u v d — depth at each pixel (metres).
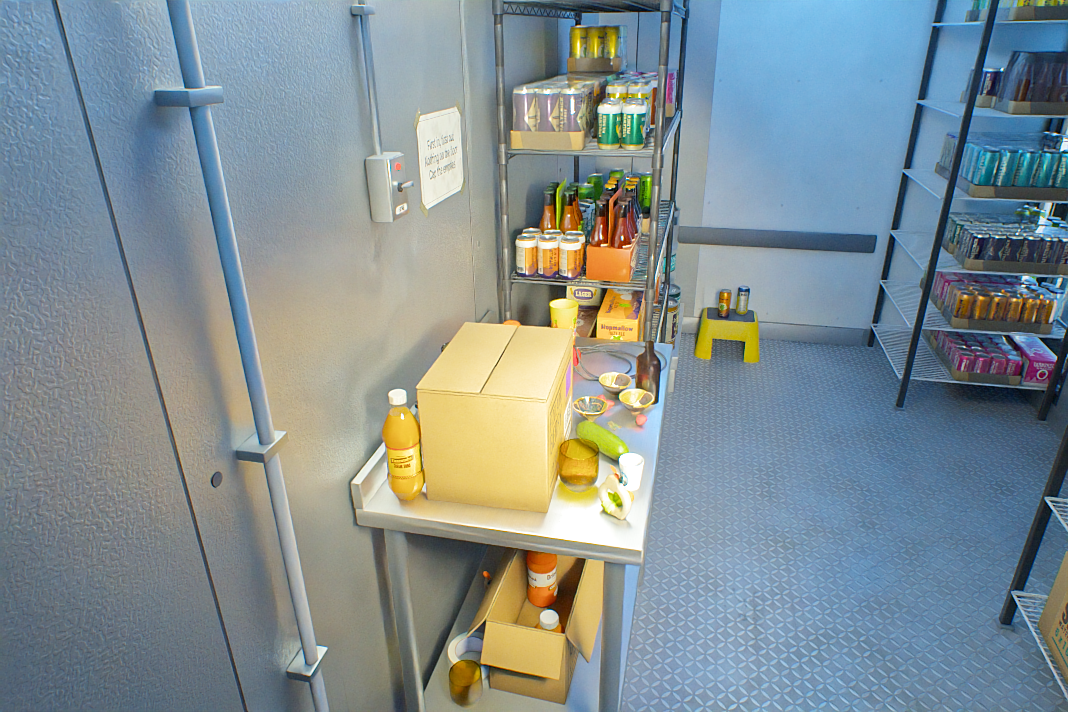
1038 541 1.997
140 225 0.772
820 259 3.900
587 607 1.659
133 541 0.801
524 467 1.265
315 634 1.239
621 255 2.050
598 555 1.231
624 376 1.736
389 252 1.404
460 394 1.227
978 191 2.944
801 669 2.010
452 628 1.856
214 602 0.954
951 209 3.645
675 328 3.491
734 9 3.496
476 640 1.769
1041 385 3.218
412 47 1.429
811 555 2.444
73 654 0.733
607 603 1.307
